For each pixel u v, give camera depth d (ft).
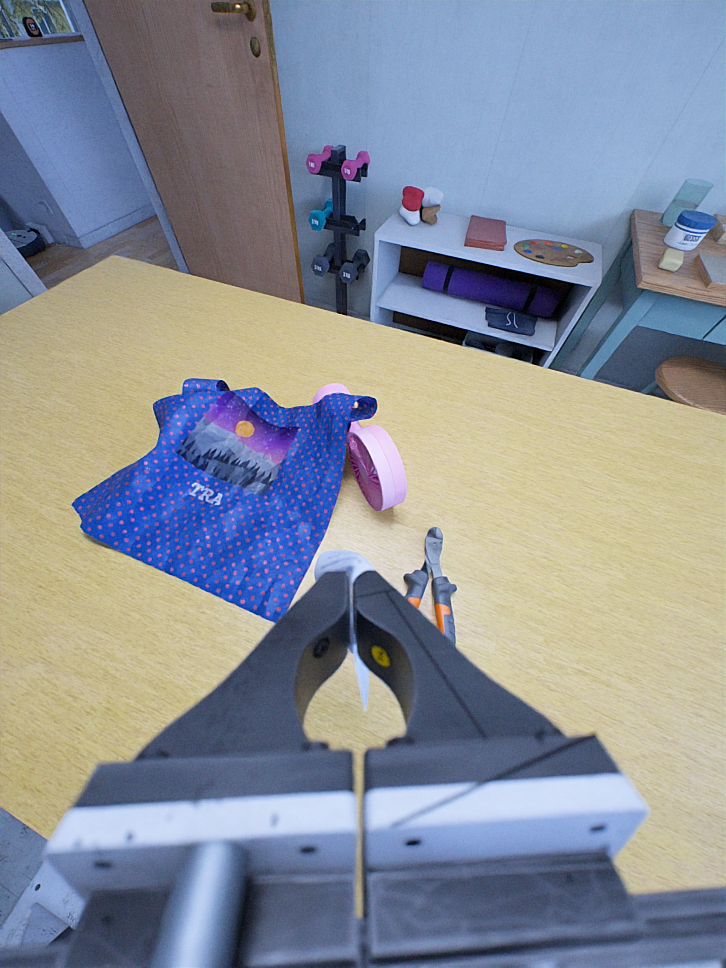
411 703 0.260
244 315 2.225
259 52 3.625
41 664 1.088
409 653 0.272
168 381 1.847
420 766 0.168
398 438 1.676
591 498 1.518
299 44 3.881
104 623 1.162
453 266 4.798
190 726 0.214
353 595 0.353
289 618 0.310
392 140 4.227
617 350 5.123
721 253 3.221
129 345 2.009
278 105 3.959
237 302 2.309
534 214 4.254
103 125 7.402
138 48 4.119
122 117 4.971
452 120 3.883
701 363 3.749
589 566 1.338
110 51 4.285
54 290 2.313
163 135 4.803
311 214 4.516
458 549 1.359
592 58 3.195
